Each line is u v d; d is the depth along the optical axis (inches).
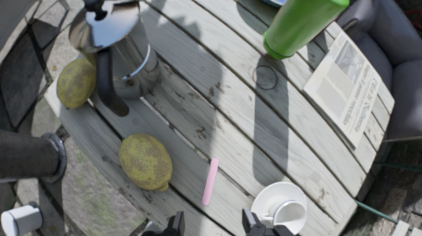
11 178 16.75
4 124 27.00
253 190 13.24
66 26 33.81
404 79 28.84
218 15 13.80
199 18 13.41
